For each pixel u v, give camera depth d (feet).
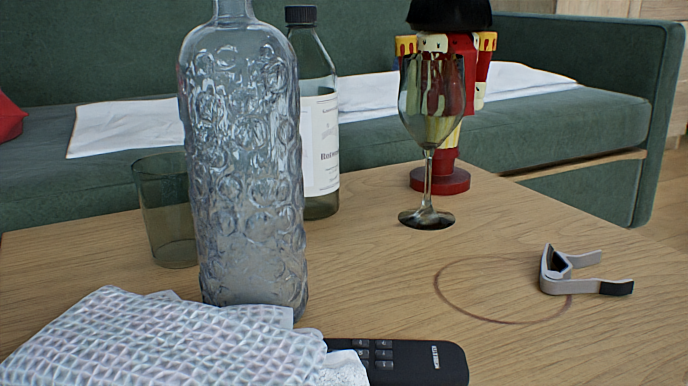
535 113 4.014
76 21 4.556
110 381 1.029
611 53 4.839
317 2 5.457
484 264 1.792
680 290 1.627
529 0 6.393
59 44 4.549
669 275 1.710
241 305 1.331
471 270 1.756
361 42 5.758
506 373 1.295
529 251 1.873
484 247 1.906
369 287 1.667
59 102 4.638
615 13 6.545
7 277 1.753
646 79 4.597
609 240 1.944
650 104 4.617
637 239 1.948
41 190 2.680
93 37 4.640
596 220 2.106
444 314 1.527
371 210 2.227
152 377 1.020
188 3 4.924
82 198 2.714
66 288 1.685
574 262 1.744
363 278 1.718
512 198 2.329
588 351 1.367
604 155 4.540
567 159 4.453
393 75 4.563
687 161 7.455
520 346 1.389
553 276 1.615
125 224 2.129
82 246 1.954
